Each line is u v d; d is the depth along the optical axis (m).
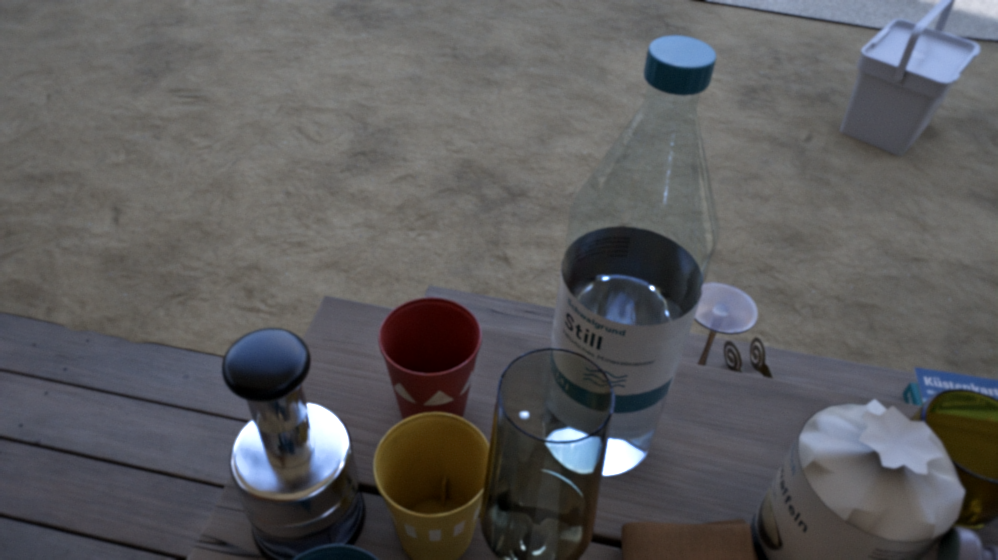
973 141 2.276
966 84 2.515
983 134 2.306
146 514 1.336
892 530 0.417
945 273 1.863
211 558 0.517
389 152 2.128
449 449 0.516
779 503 0.476
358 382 0.627
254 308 1.696
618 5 2.830
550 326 1.081
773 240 1.924
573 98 2.363
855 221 1.990
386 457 0.489
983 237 1.965
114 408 1.489
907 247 1.925
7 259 1.774
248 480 0.460
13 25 2.556
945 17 2.181
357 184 2.019
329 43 2.547
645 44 2.625
